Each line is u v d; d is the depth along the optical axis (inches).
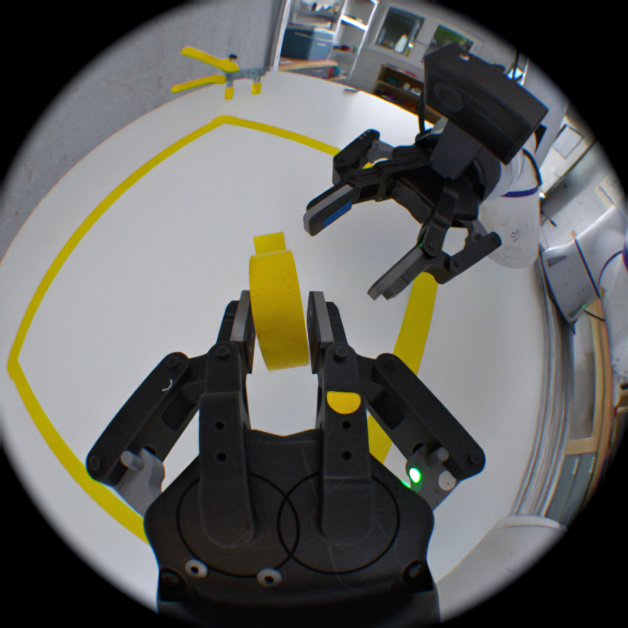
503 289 12.12
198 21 6.48
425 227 5.29
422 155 4.93
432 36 36.50
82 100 5.18
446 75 2.10
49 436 4.23
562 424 9.00
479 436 8.22
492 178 4.67
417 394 2.83
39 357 5.31
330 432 2.20
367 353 8.70
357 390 2.85
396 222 11.68
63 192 8.53
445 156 4.42
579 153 24.92
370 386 3.25
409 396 2.80
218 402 2.32
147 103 12.42
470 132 3.25
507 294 12.08
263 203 10.40
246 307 3.98
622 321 3.72
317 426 3.02
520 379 9.92
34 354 5.21
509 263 9.48
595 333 19.53
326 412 2.38
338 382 2.93
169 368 2.76
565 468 14.12
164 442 2.48
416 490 2.11
